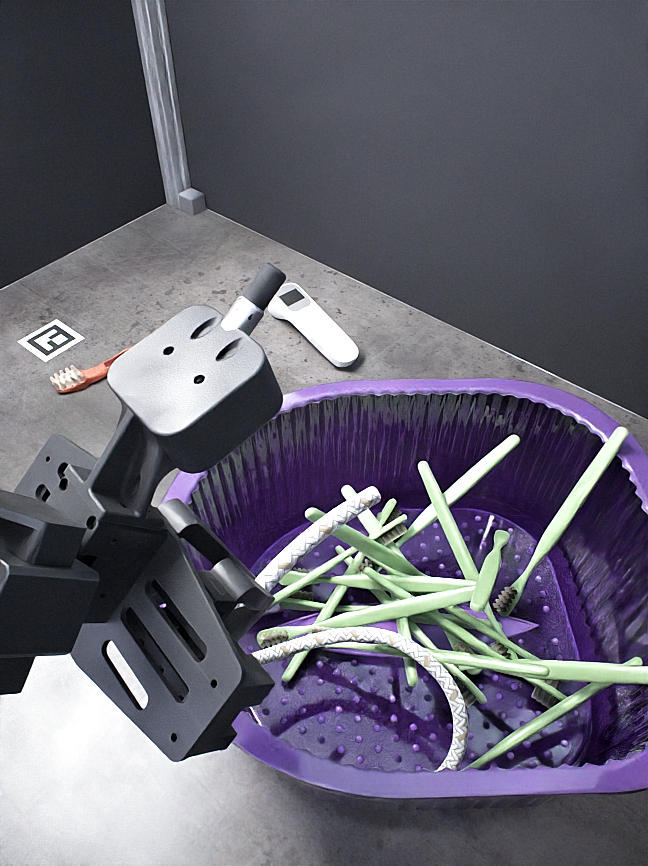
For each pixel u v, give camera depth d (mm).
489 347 827
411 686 524
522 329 786
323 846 469
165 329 244
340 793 356
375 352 818
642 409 744
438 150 720
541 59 600
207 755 508
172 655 241
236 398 223
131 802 486
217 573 289
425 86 687
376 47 696
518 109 639
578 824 480
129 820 478
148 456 232
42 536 203
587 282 698
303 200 892
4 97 778
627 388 741
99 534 230
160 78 894
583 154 625
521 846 471
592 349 741
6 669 205
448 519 554
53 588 206
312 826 477
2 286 892
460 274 797
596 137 609
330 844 470
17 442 714
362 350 820
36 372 787
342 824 478
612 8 543
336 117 780
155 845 468
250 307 236
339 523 360
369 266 885
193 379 227
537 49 598
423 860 464
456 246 777
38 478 302
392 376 790
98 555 236
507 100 641
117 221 988
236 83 848
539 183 669
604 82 578
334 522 358
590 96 592
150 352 239
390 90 715
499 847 470
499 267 756
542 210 683
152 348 240
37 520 203
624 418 750
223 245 970
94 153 904
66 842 469
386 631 473
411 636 553
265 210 952
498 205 712
